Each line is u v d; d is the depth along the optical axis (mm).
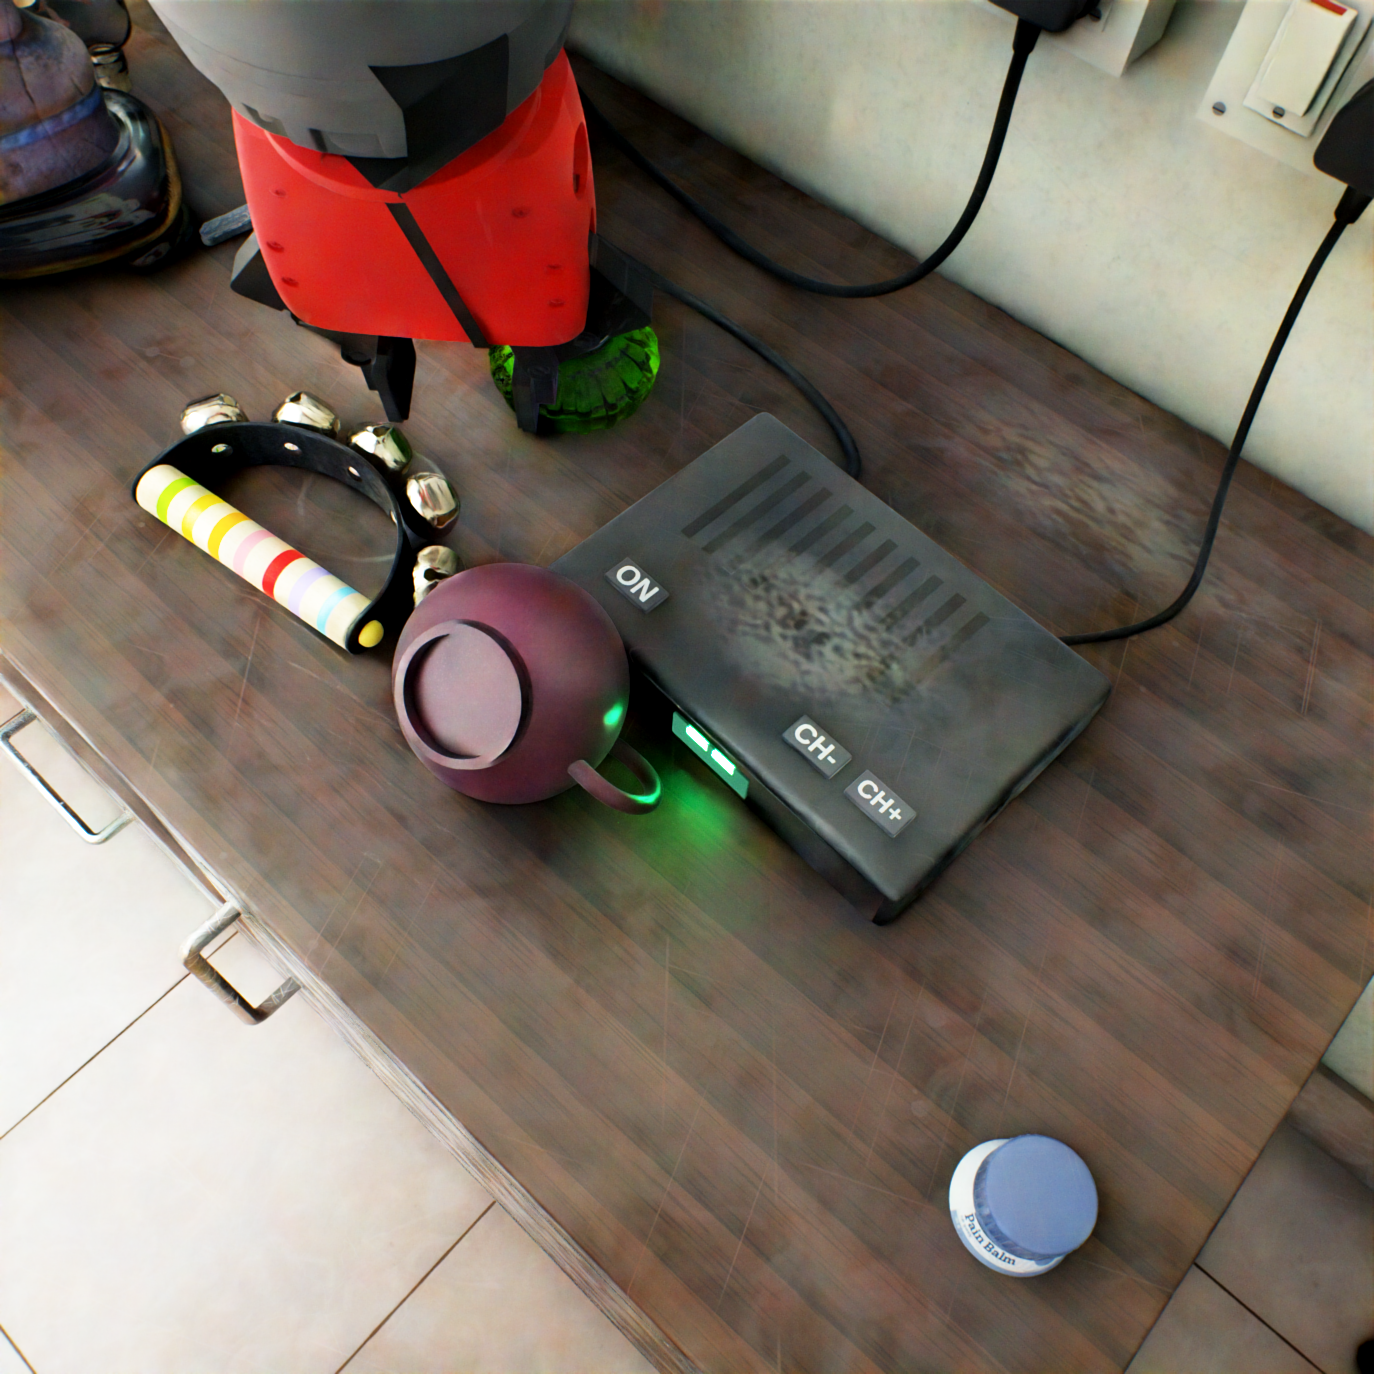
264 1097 947
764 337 611
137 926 1011
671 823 478
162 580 527
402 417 479
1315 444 565
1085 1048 440
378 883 462
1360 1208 932
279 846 469
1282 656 526
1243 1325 890
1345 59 420
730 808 482
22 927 1008
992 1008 446
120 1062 957
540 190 334
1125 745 502
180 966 996
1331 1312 896
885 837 435
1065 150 556
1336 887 474
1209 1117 429
